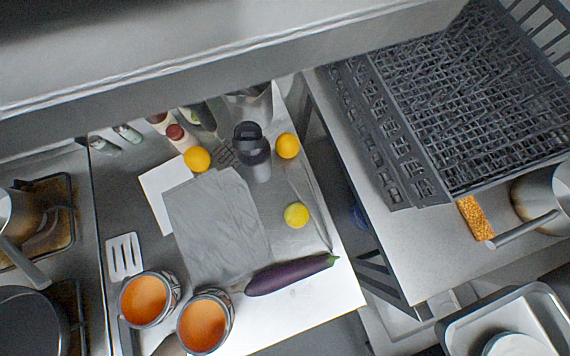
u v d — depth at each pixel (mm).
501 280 1020
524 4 652
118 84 96
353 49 127
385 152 514
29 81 91
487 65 579
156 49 97
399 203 522
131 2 104
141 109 114
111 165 603
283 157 589
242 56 105
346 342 1255
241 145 354
